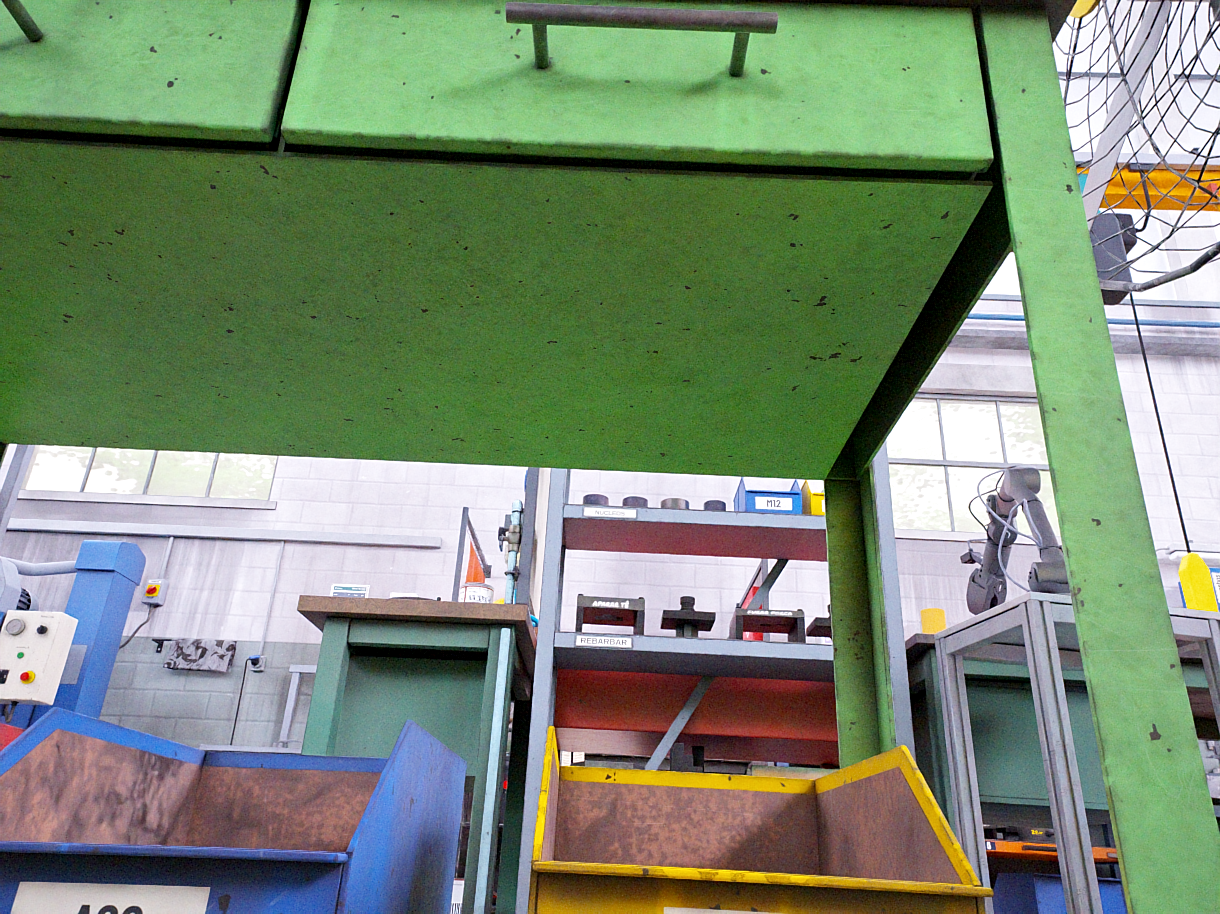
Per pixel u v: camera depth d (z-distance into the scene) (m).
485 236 0.664
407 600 2.244
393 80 0.605
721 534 2.400
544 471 2.669
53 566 5.065
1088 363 0.524
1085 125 7.127
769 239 0.652
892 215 0.624
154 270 0.723
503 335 0.785
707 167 0.605
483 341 0.795
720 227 0.643
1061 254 0.554
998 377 6.057
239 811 0.752
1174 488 2.859
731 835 0.747
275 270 0.715
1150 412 5.963
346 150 0.607
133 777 0.661
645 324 0.759
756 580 4.864
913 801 0.540
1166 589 5.479
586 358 0.813
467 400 0.897
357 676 2.356
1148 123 6.965
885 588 2.267
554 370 0.836
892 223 0.631
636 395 0.872
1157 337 5.979
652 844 0.742
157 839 0.699
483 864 2.009
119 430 0.998
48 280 0.743
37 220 0.674
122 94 0.597
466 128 0.589
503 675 2.177
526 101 0.599
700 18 0.571
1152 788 0.430
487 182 0.612
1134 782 0.431
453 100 0.598
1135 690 0.449
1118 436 0.505
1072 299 0.541
